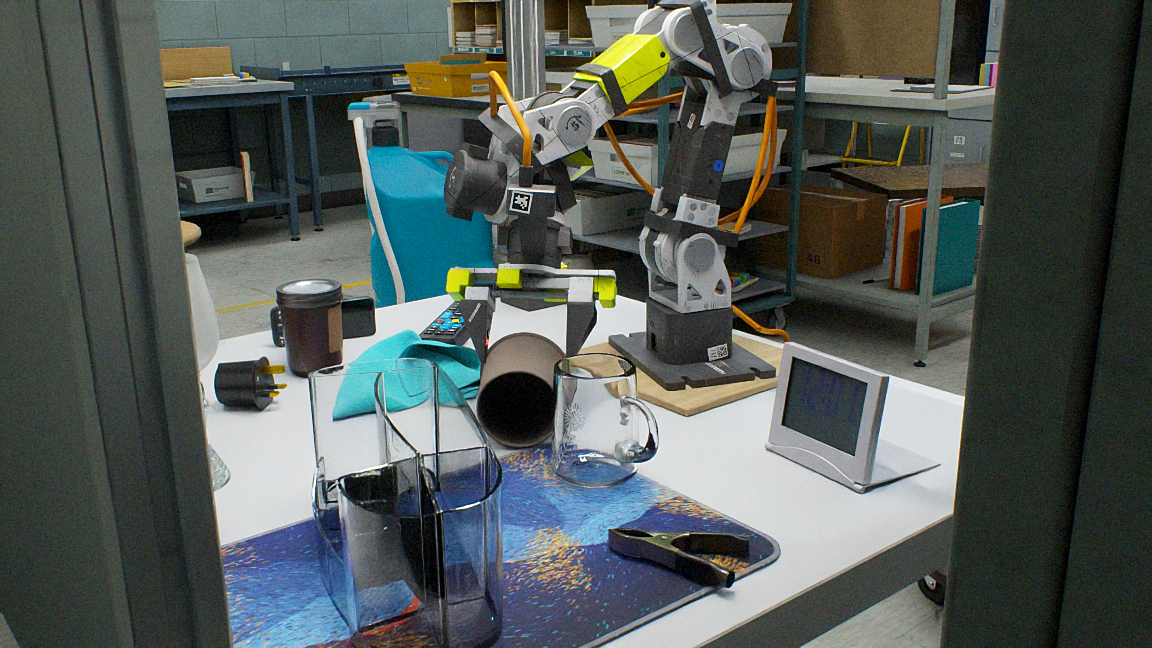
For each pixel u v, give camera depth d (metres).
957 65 3.665
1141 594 0.152
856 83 3.877
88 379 0.400
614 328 1.342
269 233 5.669
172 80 5.472
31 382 0.471
